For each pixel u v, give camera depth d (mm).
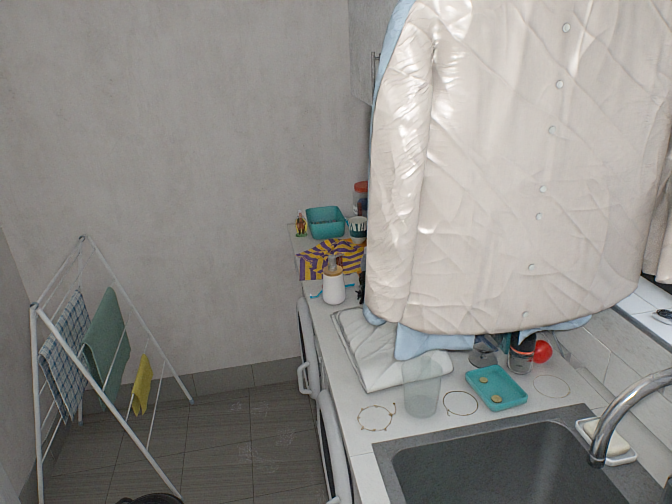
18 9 1683
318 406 1672
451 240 839
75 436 2314
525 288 908
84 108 1855
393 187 766
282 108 1996
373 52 1469
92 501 1988
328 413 1475
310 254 1883
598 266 913
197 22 1806
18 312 2031
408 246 811
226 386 2532
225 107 1952
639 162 831
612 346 1128
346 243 1926
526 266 889
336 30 1909
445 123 749
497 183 802
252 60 1897
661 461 974
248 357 2490
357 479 972
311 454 2151
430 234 834
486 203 814
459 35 691
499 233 844
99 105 1861
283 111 2002
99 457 2193
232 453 2178
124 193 2020
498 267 874
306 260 1859
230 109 1959
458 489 1115
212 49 1854
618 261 929
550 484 1136
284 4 1835
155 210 2075
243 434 2275
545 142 790
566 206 854
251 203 2144
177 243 2157
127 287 2200
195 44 1835
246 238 2210
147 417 2405
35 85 1791
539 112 765
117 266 2149
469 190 800
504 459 1106
